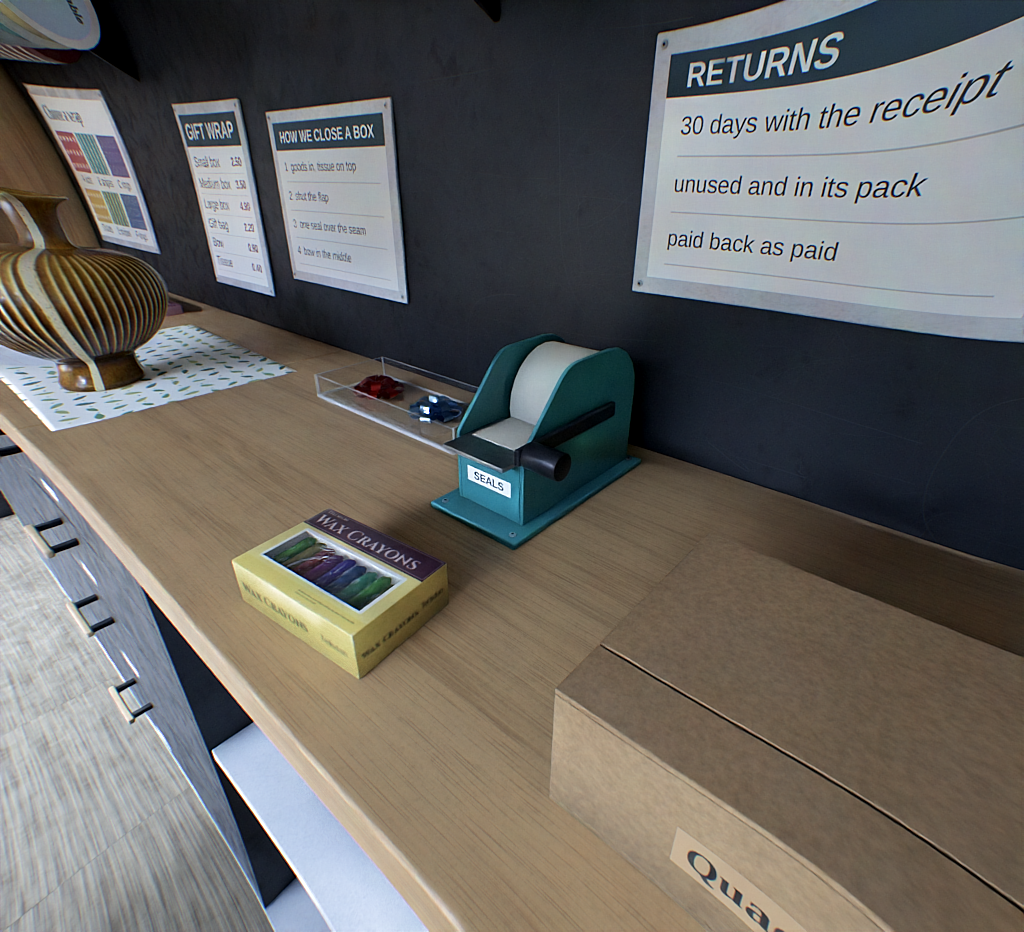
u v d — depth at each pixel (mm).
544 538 452
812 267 434
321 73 730
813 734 211
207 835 1109
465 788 270
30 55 1076
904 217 387
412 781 273
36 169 1468
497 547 441
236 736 743
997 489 412
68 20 793
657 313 538
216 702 708
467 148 618
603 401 493
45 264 651
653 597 279
